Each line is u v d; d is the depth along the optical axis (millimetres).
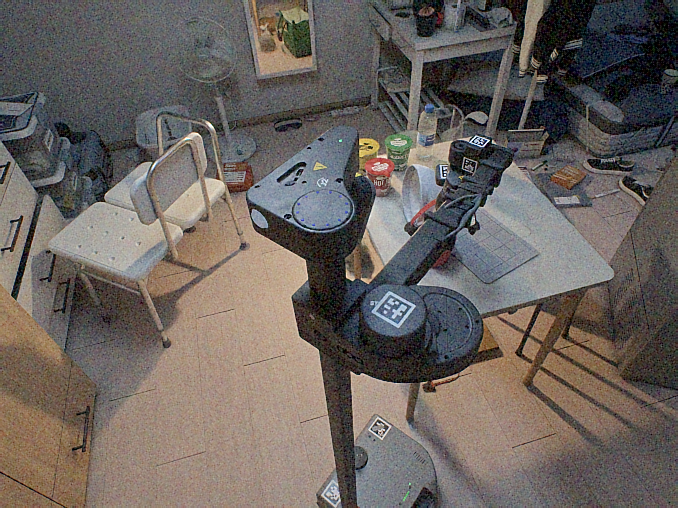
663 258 1649
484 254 1357
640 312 1745
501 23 2449
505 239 1396
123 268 1680
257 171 2882
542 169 2778
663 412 1736
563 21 2143
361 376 1889
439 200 1018
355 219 491
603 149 2783
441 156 1706
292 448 1701
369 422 1598
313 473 1638
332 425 904
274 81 3081
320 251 491
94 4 2494
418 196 1504
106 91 2831
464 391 1826
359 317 558
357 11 2904
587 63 2862
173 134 3062
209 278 2289
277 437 1731
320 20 2881
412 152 1731
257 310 2141
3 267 1658
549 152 2893
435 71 3364
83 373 1757
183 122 3010
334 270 543
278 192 519
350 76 3207
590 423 1719
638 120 2648
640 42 3283
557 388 1819
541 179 2688
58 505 1390
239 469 1658
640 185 2518
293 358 1960
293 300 600
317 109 3308
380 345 542
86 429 1589
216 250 2421
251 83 3048
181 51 2481
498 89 2690
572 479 1590
